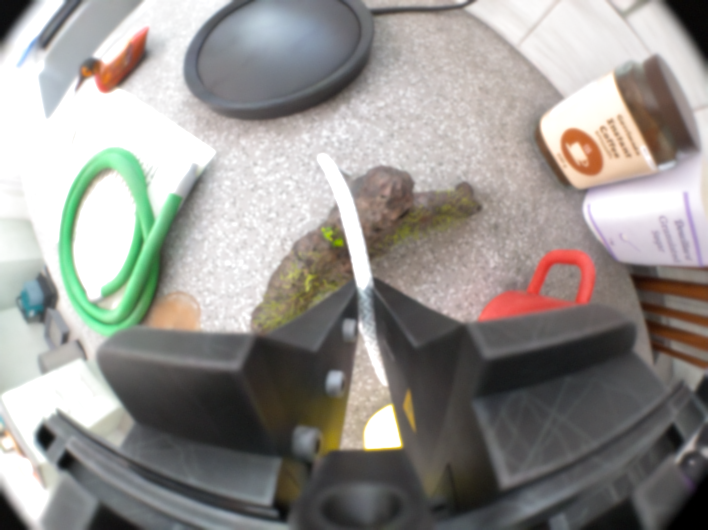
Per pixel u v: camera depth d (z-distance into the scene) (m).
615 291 0.207
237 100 0.180
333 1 0.170
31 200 0.194
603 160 0.127
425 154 0.198
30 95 0.170
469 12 0.184
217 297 0.205
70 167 0.193
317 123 0.196
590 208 0.187
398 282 0.205
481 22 0.186
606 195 0.165
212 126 0.195
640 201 0.120
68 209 0.183
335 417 0.060
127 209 0.198
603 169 0.133
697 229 0.066
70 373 0.861
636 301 0.209
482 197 0.200
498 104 0.194
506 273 0.205
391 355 0.067
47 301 1.053
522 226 0.202
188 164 0.181
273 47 0.175
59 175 0.193
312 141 0.197
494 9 0.158
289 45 0.175
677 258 0.101
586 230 0.202
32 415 0.439
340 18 0.172
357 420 0.213
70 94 0.182
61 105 0.182
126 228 0.200
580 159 0.150
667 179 0.089
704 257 0.066
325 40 0.175
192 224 0.201
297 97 0.172
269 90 0.178
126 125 0.192
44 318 1.061
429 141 0.197
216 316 0.206
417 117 0.196
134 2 0.281
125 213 0.199
